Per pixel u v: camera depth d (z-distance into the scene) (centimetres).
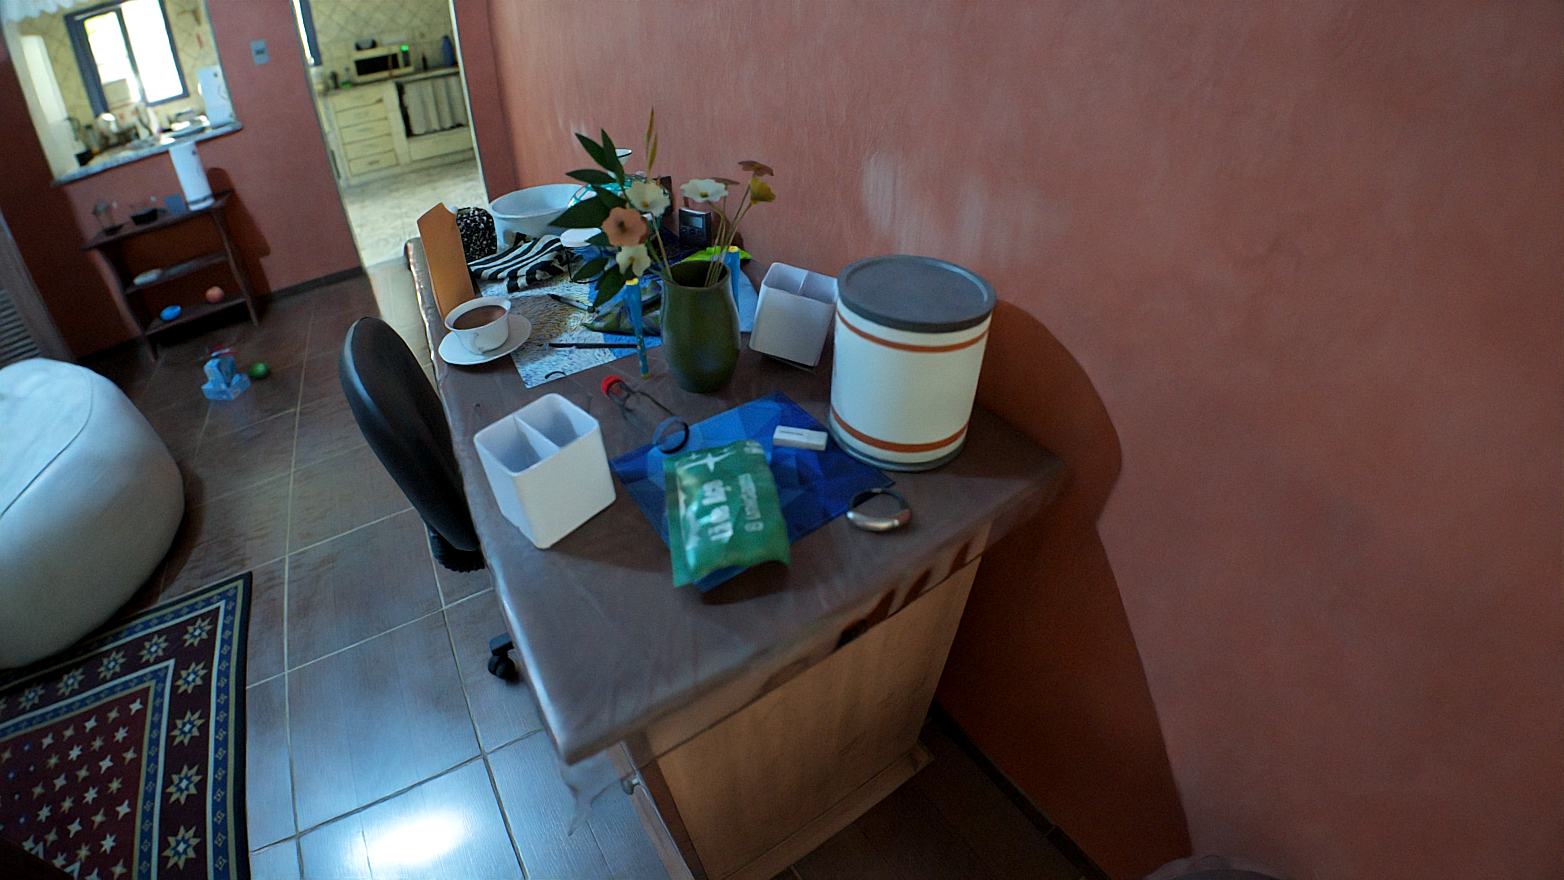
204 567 137.8
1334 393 43.0
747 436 73.1
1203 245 49.6
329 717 109.2
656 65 130.8
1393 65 31.7
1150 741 70.9
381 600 136.9
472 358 85.3
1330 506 45.4
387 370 81.7
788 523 61.6
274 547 147.2
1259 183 43.5
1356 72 34.1
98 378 131.7
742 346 90.7
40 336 145.6
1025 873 91.6
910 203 80.2
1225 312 49.7
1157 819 72.7
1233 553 55.2
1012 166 64.6
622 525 61.0
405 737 108.5
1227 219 46.9
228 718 103.2
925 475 67.9
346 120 447.6
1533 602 31.0
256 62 226.1
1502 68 25.7
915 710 94.8
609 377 78.2
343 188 476.3
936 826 100.0
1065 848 92.2
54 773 80.9
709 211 119.3
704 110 118.9
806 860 95.3
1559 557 29.0
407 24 480.5
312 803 93.3
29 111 166.5
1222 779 61.8
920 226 80.1
